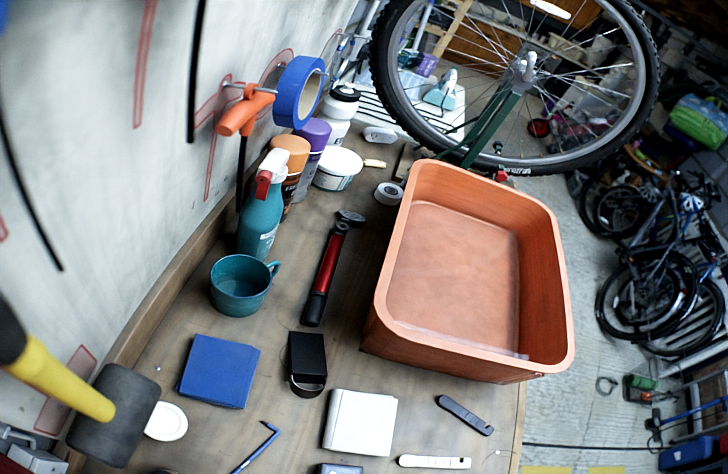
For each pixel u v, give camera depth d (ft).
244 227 1.892
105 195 0.759
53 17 0.332
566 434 4.905
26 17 0.285
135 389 0.848
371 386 1.853
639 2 6.986
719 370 5.077
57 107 0.467
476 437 1.770
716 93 7.522
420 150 3.479
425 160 2.574
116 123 0.666
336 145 2.910
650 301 6.283
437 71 14.672
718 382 5.414
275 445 1.493
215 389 1.542
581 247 8.602
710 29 7.075
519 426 1.873
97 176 0.693
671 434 5.259
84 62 0.465
